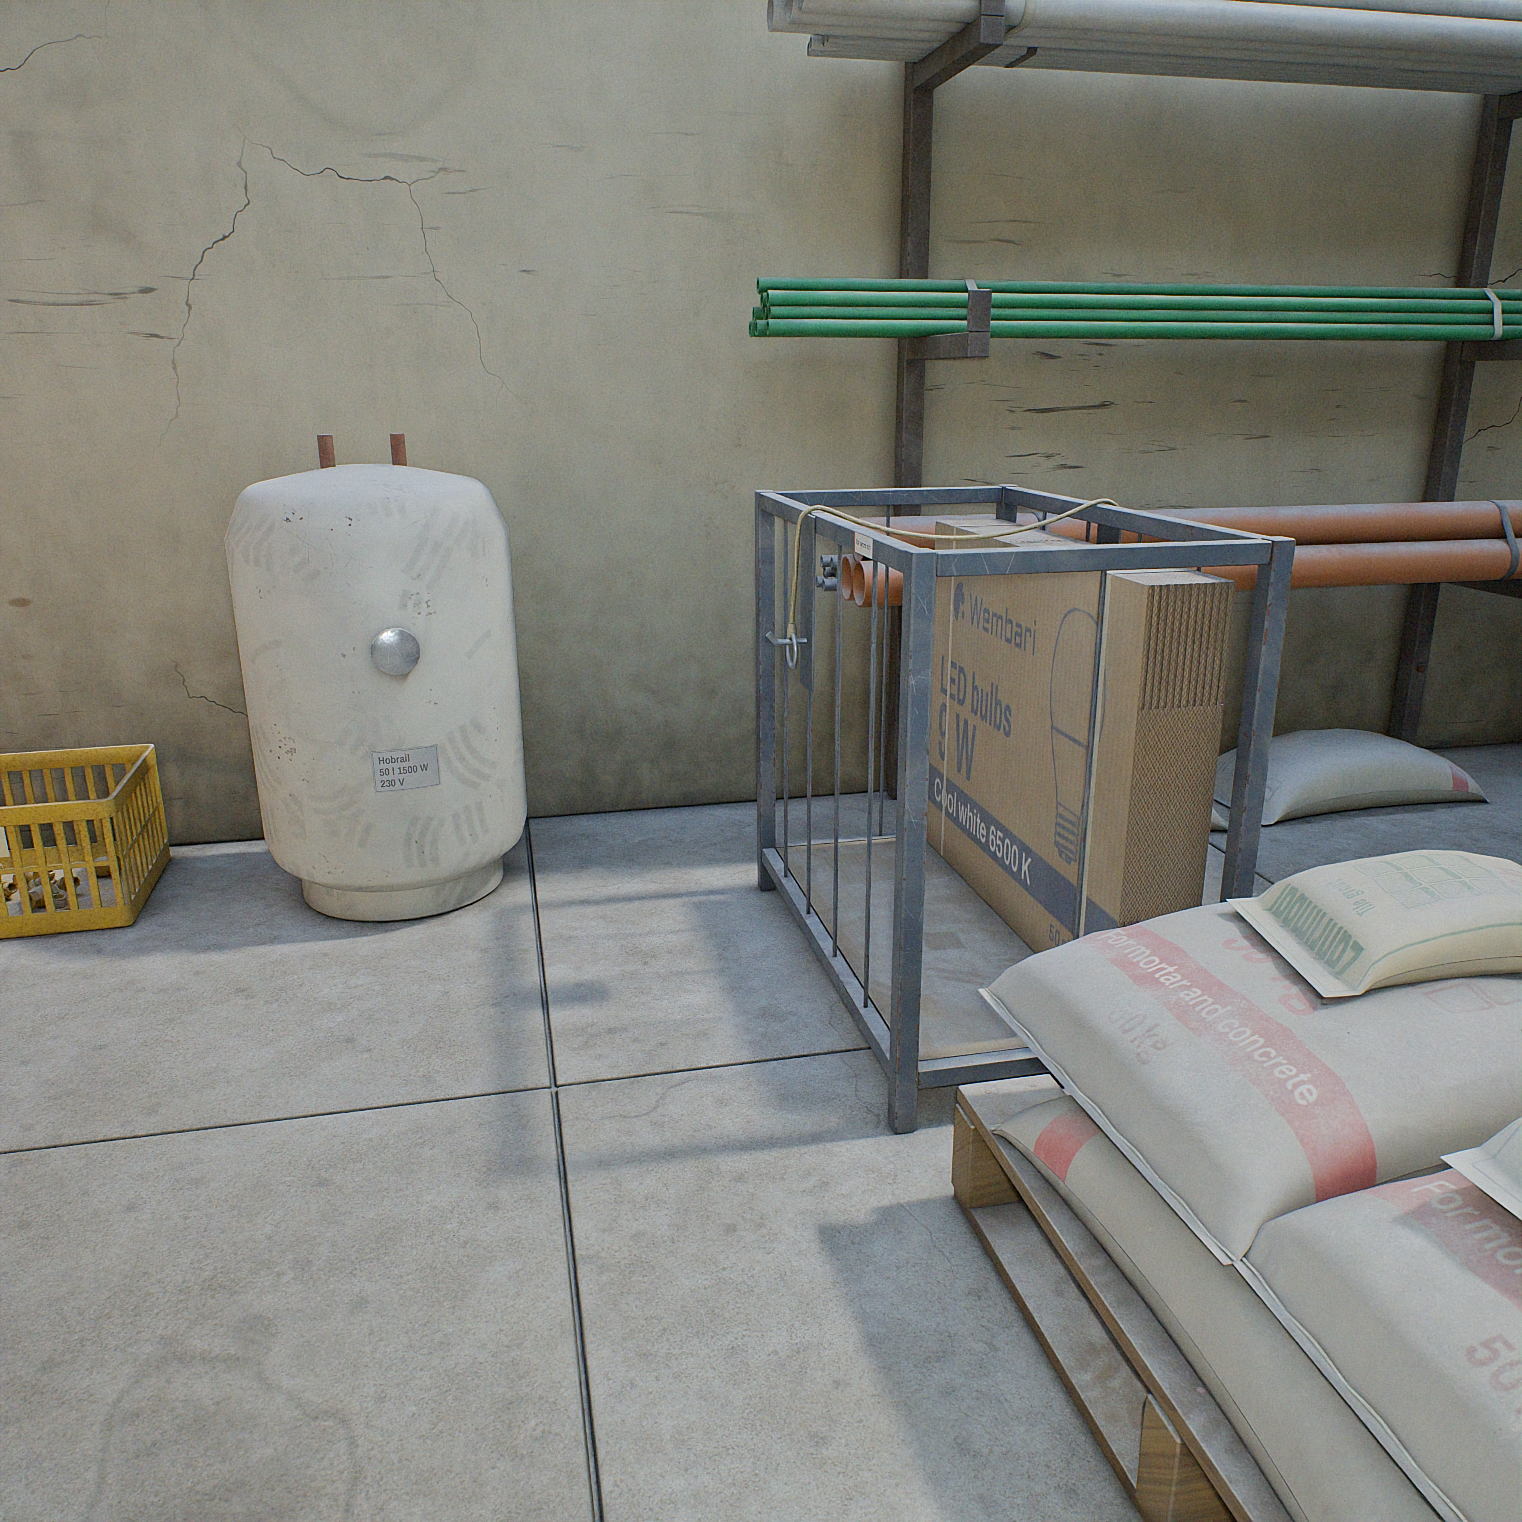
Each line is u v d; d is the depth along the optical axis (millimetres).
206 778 2117
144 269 1876
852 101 2028
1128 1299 900
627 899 1915
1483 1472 602
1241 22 1814
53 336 1876
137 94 1809
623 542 2156
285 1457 921
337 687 1679
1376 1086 838
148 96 1813
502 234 1971
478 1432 943
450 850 1794
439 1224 1176
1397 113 2237
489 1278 1105
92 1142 1313
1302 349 2331
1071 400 2260
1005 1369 1001
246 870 2035
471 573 1727
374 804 1732
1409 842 2138
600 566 2160
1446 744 2672
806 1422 951
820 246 2084
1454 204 2313
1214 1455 769
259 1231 1167
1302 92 2188
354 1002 1600
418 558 1662
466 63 1891
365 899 1822
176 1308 1070
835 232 2083
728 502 2176
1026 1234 1135
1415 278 2339
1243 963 984
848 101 2027
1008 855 1631
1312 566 2111
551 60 1915
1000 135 2096
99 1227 1173
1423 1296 675
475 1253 1137
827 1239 1154
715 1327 1047
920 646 1157
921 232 2065
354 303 1954
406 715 1709
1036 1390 980
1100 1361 987
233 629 2056
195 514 1992
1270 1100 842
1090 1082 965
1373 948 925
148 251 1871
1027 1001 1073
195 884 1979
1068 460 2293
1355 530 2153
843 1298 1080
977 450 2249
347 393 1989
